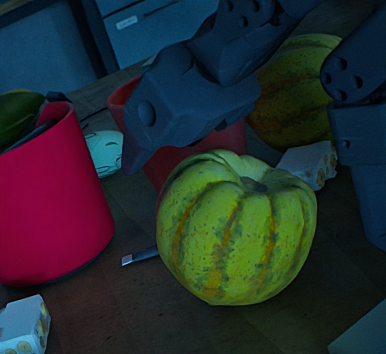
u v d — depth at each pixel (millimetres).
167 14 2974
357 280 419
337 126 330
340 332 386
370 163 330
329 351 358
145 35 2998
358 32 289
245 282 396
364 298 402
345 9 931
